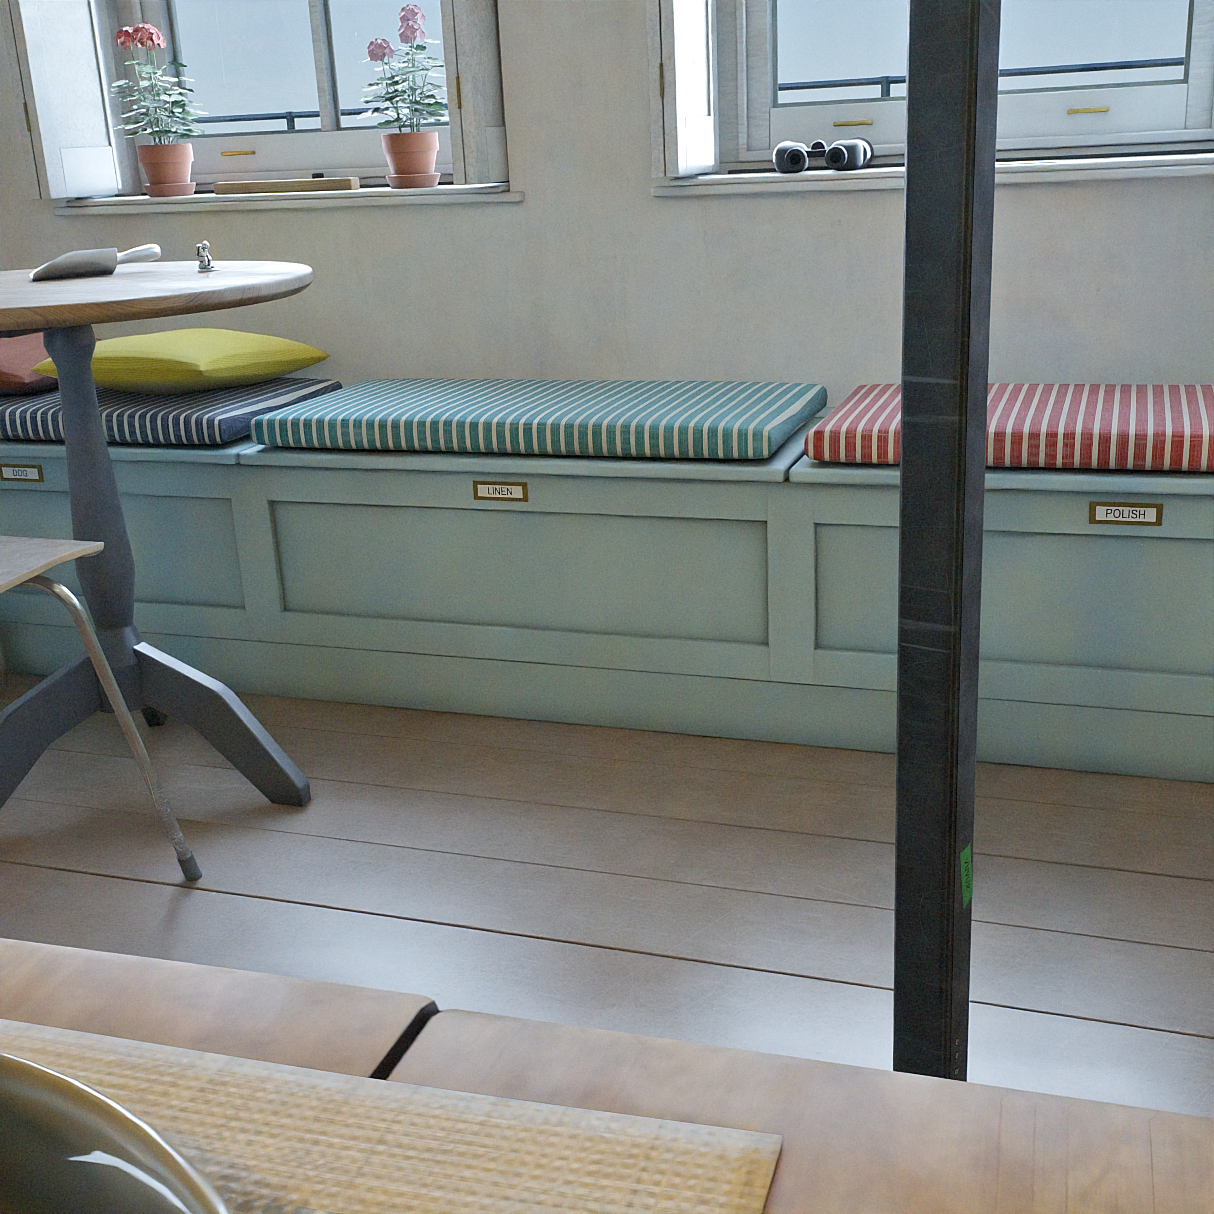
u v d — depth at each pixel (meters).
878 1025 1.511
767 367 2.513
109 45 2.872
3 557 1.702
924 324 0.784
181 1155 0.159
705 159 2.472
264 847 1.963
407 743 2.282
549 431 2.173
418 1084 0.208
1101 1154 0.188
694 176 2.513
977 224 0.765
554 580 2.270
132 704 2.104
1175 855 1.827
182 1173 0.155
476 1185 0.186
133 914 1.807
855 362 2.460
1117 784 2.027
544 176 2.544
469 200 2.566
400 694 2.417
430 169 2.635
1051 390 2.188
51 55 2.732
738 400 2.245
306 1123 0.200
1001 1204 0.180
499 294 2.637
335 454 2.299
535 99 2.509
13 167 2.900
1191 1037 1.469
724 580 2.175
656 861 1.872
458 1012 0.227
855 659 2.129
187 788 2.159
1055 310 2.330
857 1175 0.186
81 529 2.031
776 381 2.515
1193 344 2.278
